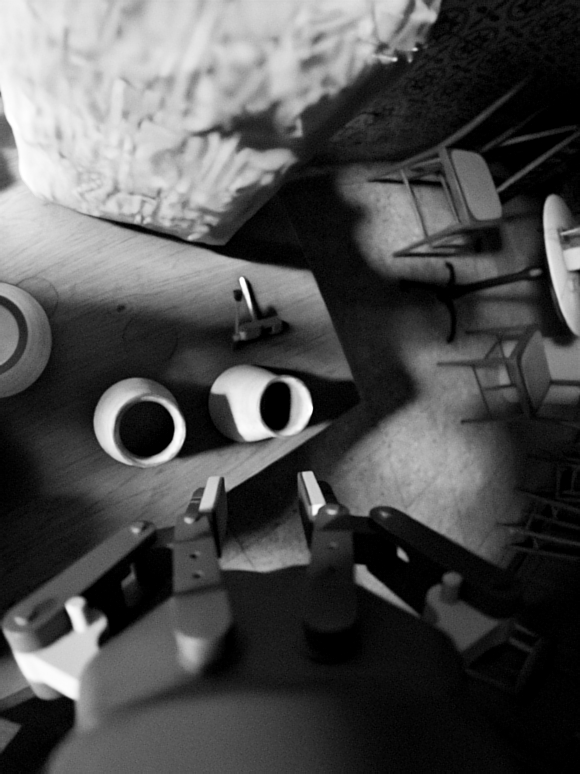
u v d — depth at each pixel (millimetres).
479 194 1267
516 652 1711
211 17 113
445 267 1856
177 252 389
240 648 62
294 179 1342
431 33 121
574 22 641
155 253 376
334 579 78
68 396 331
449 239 1684
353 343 1489
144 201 278
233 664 59
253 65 138
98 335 346
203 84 150
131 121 181
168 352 386
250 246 436
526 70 927
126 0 104
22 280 304
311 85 147
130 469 363
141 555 106
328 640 59
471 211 1238
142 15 112
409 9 107
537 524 2589
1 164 283
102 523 345
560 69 949
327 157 1341
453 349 1874
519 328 1635
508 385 1886
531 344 1482
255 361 441
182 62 137
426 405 1743
